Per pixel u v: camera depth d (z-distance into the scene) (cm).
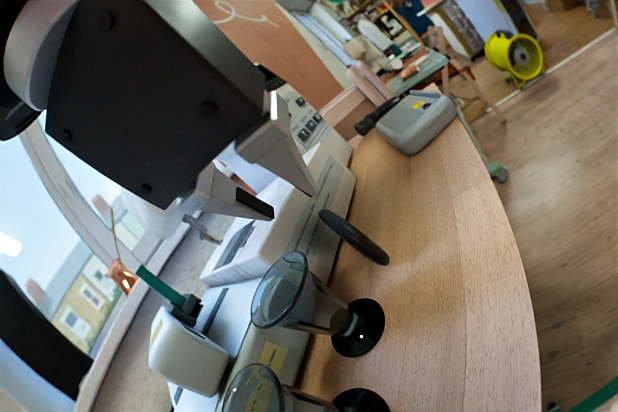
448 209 17.7
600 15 65.2
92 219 36.1
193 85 5.4
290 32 154.4
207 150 7.3
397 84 74.4
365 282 18.5
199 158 7.5
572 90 79.7
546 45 123.1
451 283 12.5
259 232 20.8
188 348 8.8
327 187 27.9
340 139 43.7
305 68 139.3
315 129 38.8
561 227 55.3
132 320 24.2
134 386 14.6
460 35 208.6
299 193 23.9
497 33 120.0
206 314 21.8
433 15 224.4
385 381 9.6
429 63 65.3
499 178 94.1
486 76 178.8
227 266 21.3
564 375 20.3
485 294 10.1
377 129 36.6
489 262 11.4
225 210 11.6
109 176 6.1
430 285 13.7
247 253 18.8
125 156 5.9
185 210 10.0
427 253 16.1
